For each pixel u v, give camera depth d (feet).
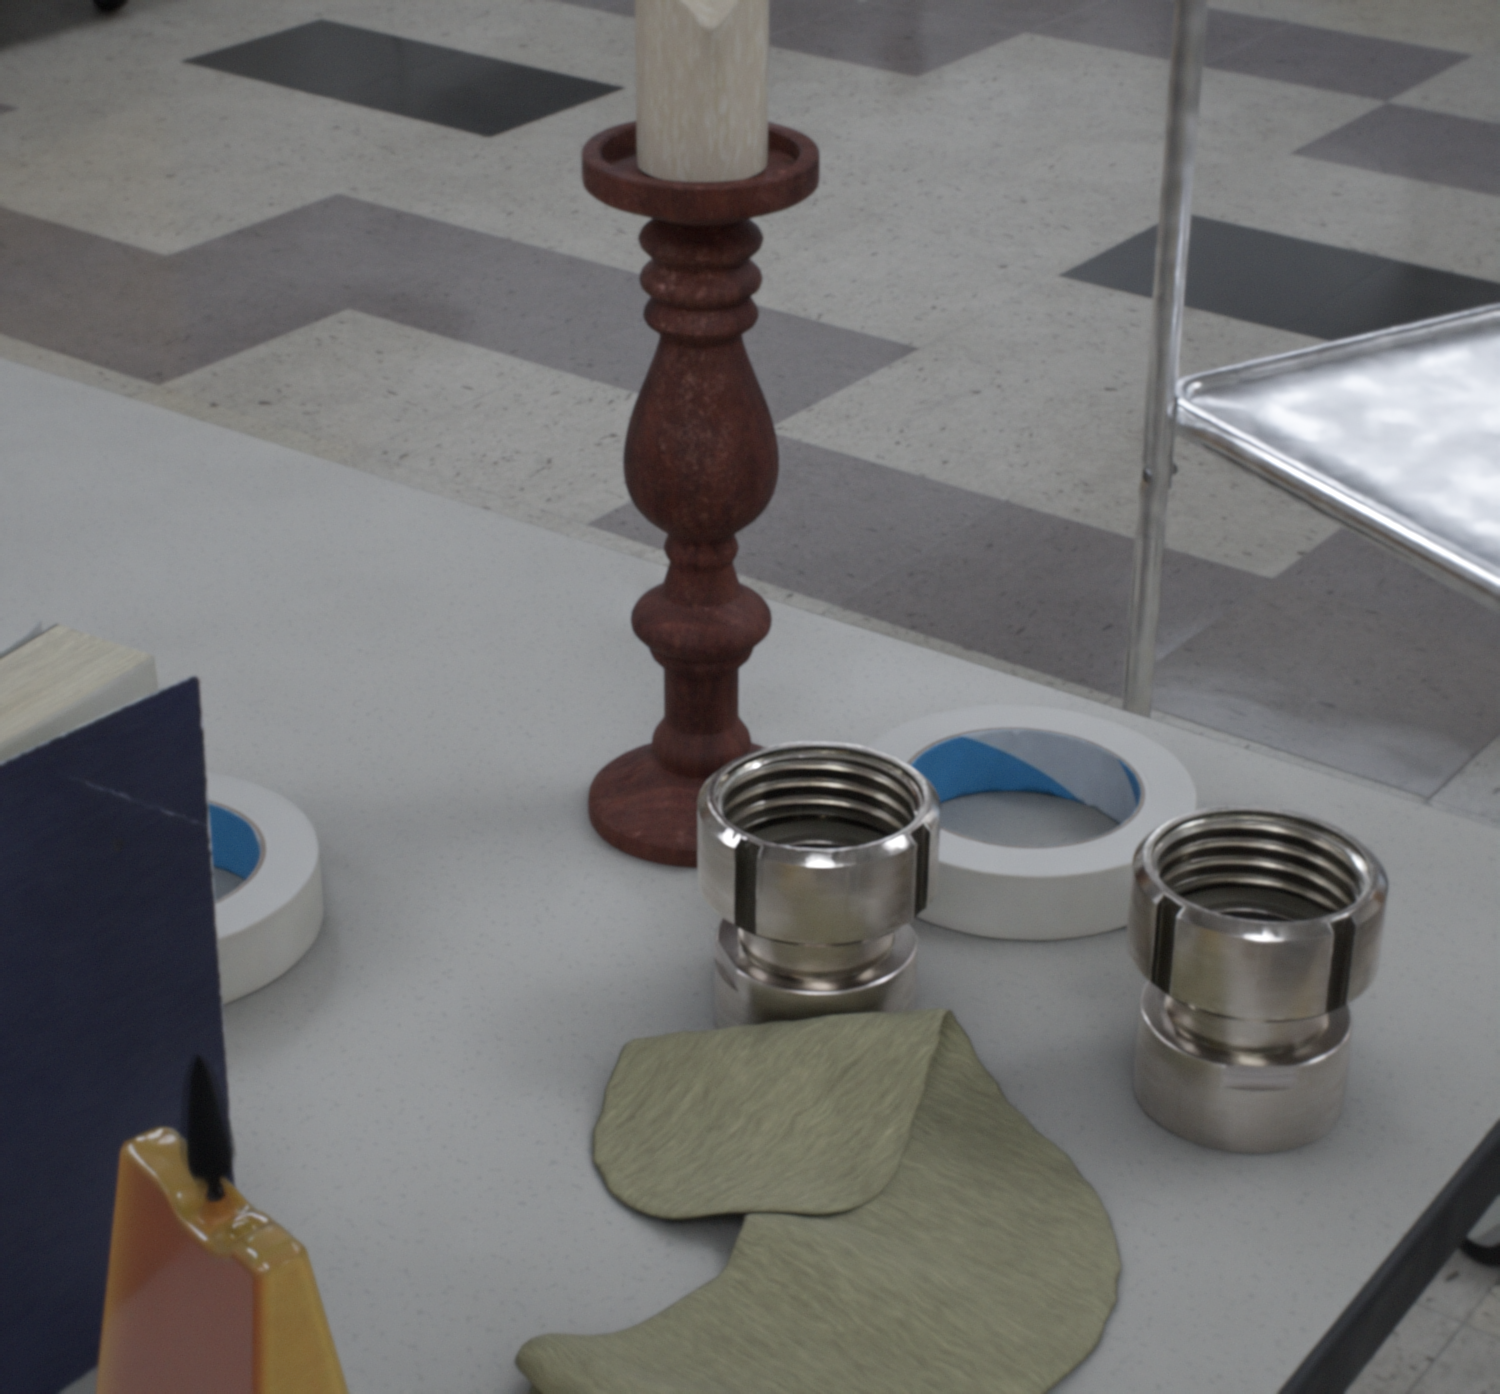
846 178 12.960
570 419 10.525
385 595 3.728
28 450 4.128
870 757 2.861
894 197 12.733
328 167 13.046
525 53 14.669
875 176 12.987
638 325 11.355
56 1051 2.292
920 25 15.171
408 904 3.080
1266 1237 2.602
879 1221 2.604
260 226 12.343
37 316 11.394
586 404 10.649
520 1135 2.727
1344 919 2.603
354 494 4.003
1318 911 2.761
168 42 14.788
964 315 11.471
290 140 13.387
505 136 13.465
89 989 2.299
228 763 3.343
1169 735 3.414
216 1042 2.436
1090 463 10.203
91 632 3.632
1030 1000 2.928
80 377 10.845
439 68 14.425
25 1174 2.306
